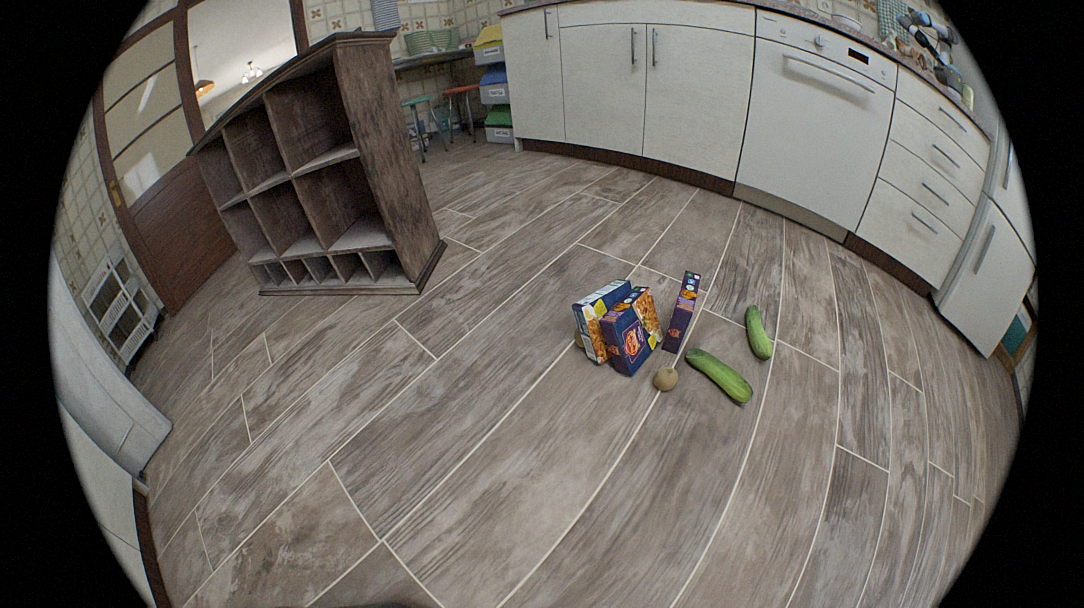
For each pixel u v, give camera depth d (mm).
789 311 660
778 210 1045
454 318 742
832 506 299
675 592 287
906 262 597
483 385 597
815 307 657
